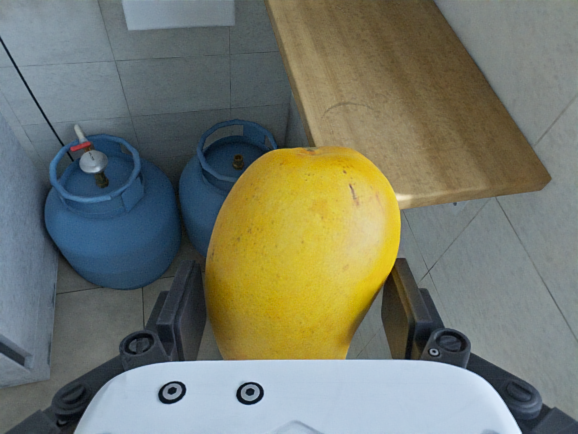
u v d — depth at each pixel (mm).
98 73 1161
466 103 446
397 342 158
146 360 130
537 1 396
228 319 161
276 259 146
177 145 1451
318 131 406
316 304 150
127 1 835
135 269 1260
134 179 1111
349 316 158
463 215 549
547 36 390
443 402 99
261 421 94
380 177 159
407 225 703
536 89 410
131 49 1123
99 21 1044
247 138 1309
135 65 1165
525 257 452
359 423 93
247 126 1269
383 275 161
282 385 103
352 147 399
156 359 130
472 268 545
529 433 117
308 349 157
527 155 413
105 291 1417
